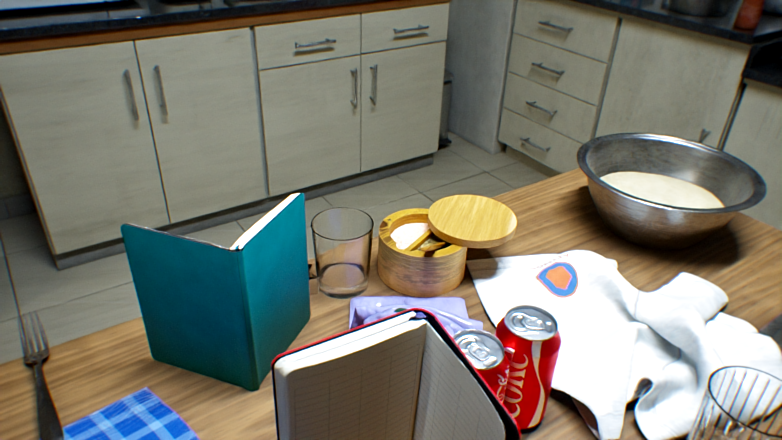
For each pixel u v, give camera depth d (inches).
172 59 79.82
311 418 18.13
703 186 38.09
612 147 39.15
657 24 85.86
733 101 80.63
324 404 18.05
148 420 23.85
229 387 25.45
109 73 76.33
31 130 74.39
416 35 100.14
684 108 86.43
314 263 33.14
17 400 24.62
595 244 35.62
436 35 102.47
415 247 31.03
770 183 79.56
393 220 32.36
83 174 80.22
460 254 30.55
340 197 106.22
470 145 126.68
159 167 85.91
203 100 84.72
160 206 88.42
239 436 23.39
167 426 23.63
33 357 26.36
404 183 111.42
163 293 24.17
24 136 74.27
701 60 82.57
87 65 74.53
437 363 18.67
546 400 23.52
